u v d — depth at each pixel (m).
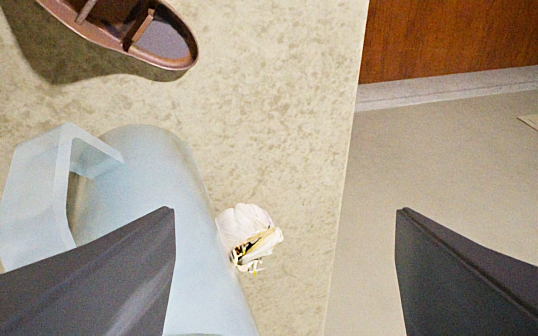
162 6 0.285
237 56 0.321
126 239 0.075
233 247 0.369
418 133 1.221
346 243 0.868
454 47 1.463
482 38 1.475
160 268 0.089
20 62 0.283
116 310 0.069
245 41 0.317
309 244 0.450
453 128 1.247
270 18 0.313
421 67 1.470
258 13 0.309
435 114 1.313
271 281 0.465
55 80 0.295
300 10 0.316
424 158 1.119
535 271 0.059
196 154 0.356
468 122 1.277
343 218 0.928
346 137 0.389
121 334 0.071
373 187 1.017
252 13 0.308
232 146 0.362
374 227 0.907
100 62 0.297
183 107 0.331
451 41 1.447
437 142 1.183
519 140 1.199
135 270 0.076
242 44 0.318
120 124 0.325
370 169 1.075
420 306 0.080
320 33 0.330
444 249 0.070
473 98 1.406
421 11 1.358
